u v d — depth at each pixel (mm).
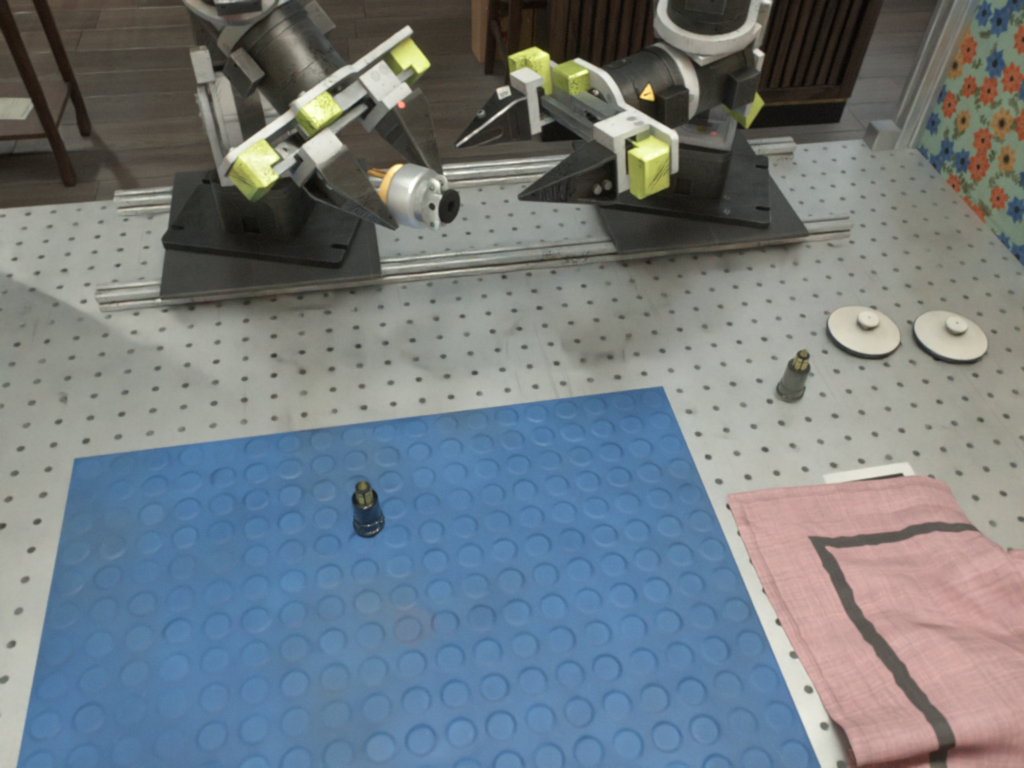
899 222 957
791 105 2569
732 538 670
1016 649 577
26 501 673
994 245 934
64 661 582
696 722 568
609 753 553
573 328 825
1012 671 553
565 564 645
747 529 675
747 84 599
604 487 694
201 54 721
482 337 812
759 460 723
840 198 987
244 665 585
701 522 675
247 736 553
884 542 669
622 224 894
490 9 2611
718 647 604
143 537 649
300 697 571
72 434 719
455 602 621
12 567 633
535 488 692
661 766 548
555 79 593
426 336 811
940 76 989
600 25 2275
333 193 545
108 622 602
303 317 823
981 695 546
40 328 802
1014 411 770
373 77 557
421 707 569
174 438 719
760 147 1014
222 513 666
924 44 979
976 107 951
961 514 684
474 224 930
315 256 829
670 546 659
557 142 2523
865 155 1047
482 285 863
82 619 603
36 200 2256
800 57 2448
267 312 826
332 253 833
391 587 628
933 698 556
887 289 881
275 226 834
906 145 1062
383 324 824
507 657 594
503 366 788
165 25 2941
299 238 847
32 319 810
